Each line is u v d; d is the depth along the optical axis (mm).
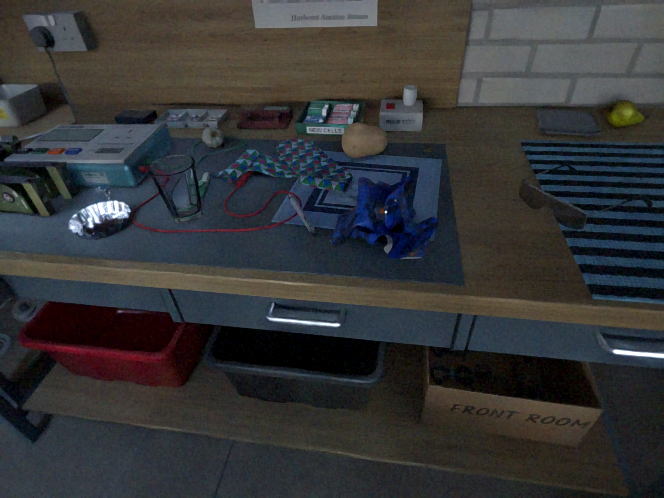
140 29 1033
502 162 806
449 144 879
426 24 926
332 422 1178
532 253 591
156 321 1505
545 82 986
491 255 592
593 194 696
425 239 569
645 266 554
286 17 962
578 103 1007
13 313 1597
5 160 776
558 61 953
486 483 1167
